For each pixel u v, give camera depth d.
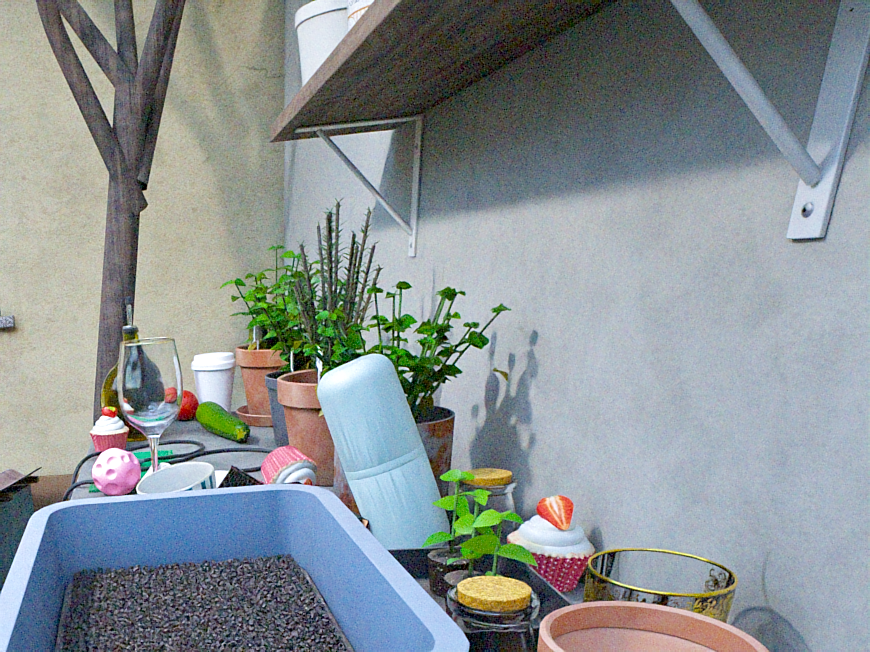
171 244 2.169
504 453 0.833
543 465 0.749
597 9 0.603
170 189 2.115
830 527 0.428
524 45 0.697
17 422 2.388
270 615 0.524
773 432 0.464
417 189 1.046
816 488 0.436
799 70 0.431
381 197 1.059
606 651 0.449
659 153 0.553
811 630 0.445
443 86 0.848
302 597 0.549
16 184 2.132
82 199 2.137
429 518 0.715
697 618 0.421
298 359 1.200
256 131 2.051
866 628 0.410
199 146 2.072
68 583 0.628
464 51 0.699
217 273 2.191
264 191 2.105
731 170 0.486
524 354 0.775
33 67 2.023
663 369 0.562
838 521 0.423
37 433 2.397
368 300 0.975
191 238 2.160
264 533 0.627
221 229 2.147
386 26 0.597
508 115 0.779
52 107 2.055
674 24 0.530
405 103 0.929
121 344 0.795
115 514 0.625
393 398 0.694
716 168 0.498
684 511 0.548
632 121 0.581
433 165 0.992
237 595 0.561
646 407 0.585
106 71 1.534
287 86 1.963
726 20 0.483
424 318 1.058
